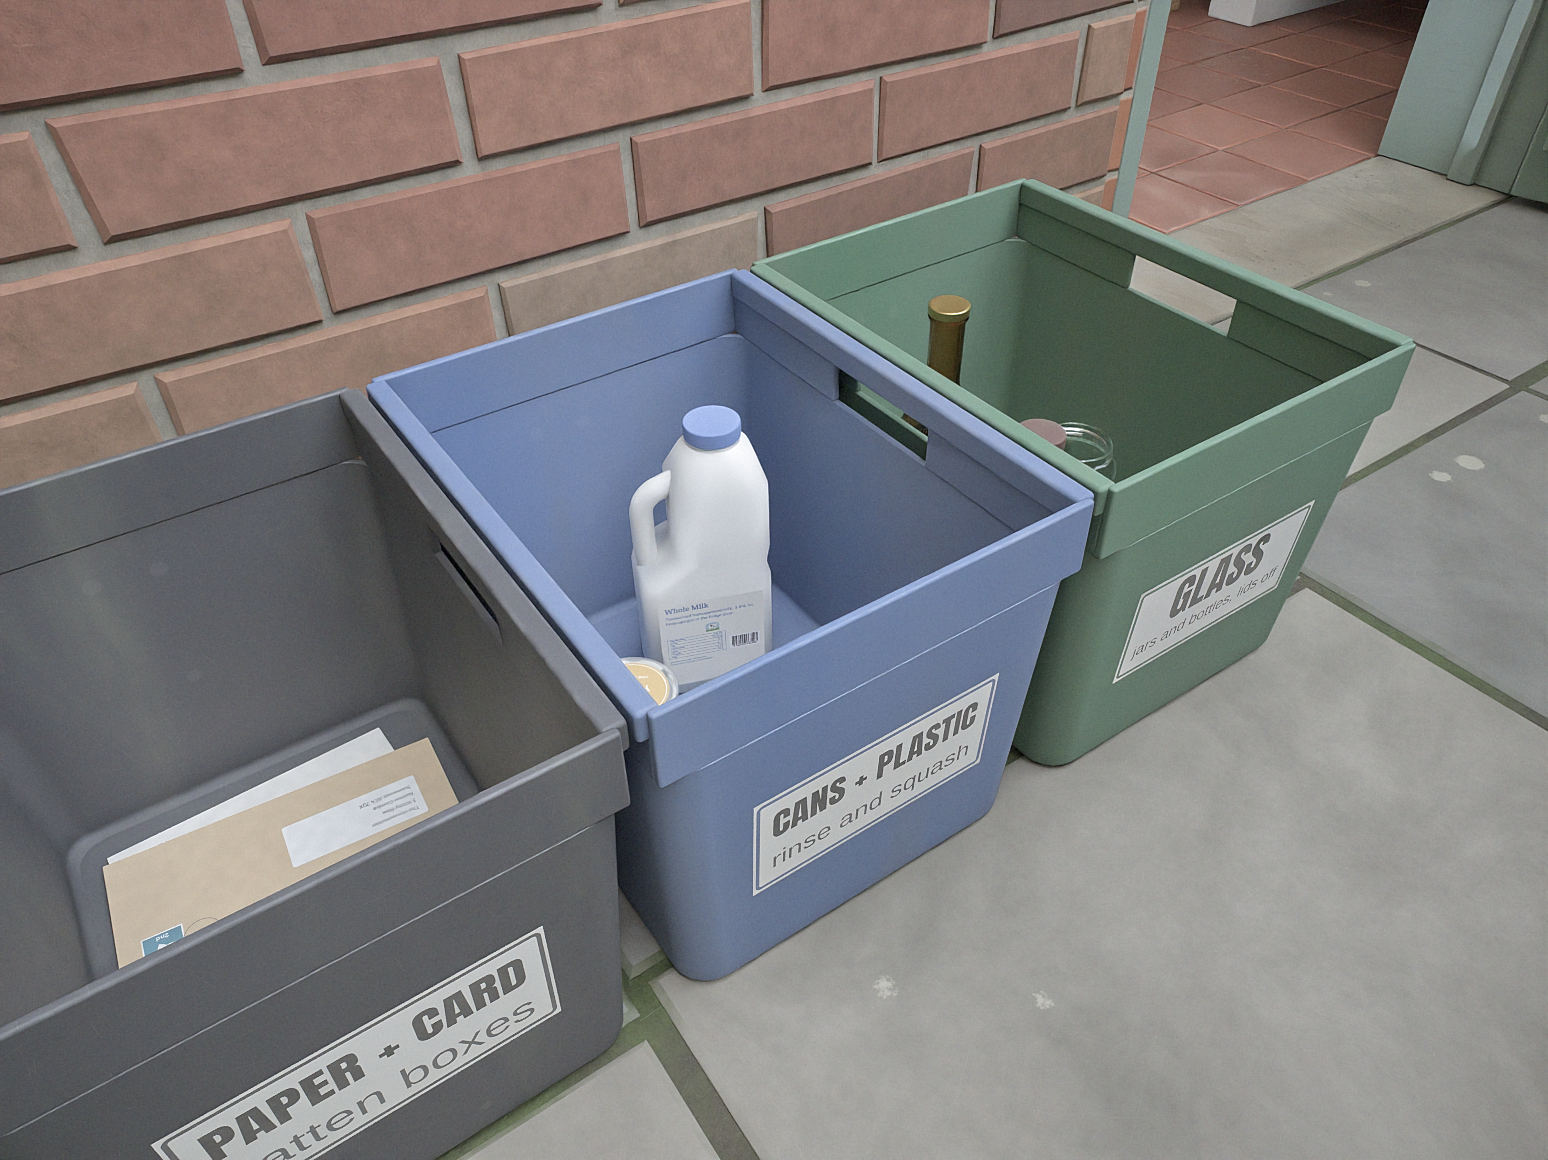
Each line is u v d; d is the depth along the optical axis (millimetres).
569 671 539
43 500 670
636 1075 668
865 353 766
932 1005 698
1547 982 707
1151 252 905
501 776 743
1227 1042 679
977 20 913
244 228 689
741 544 809
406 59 691
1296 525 818
